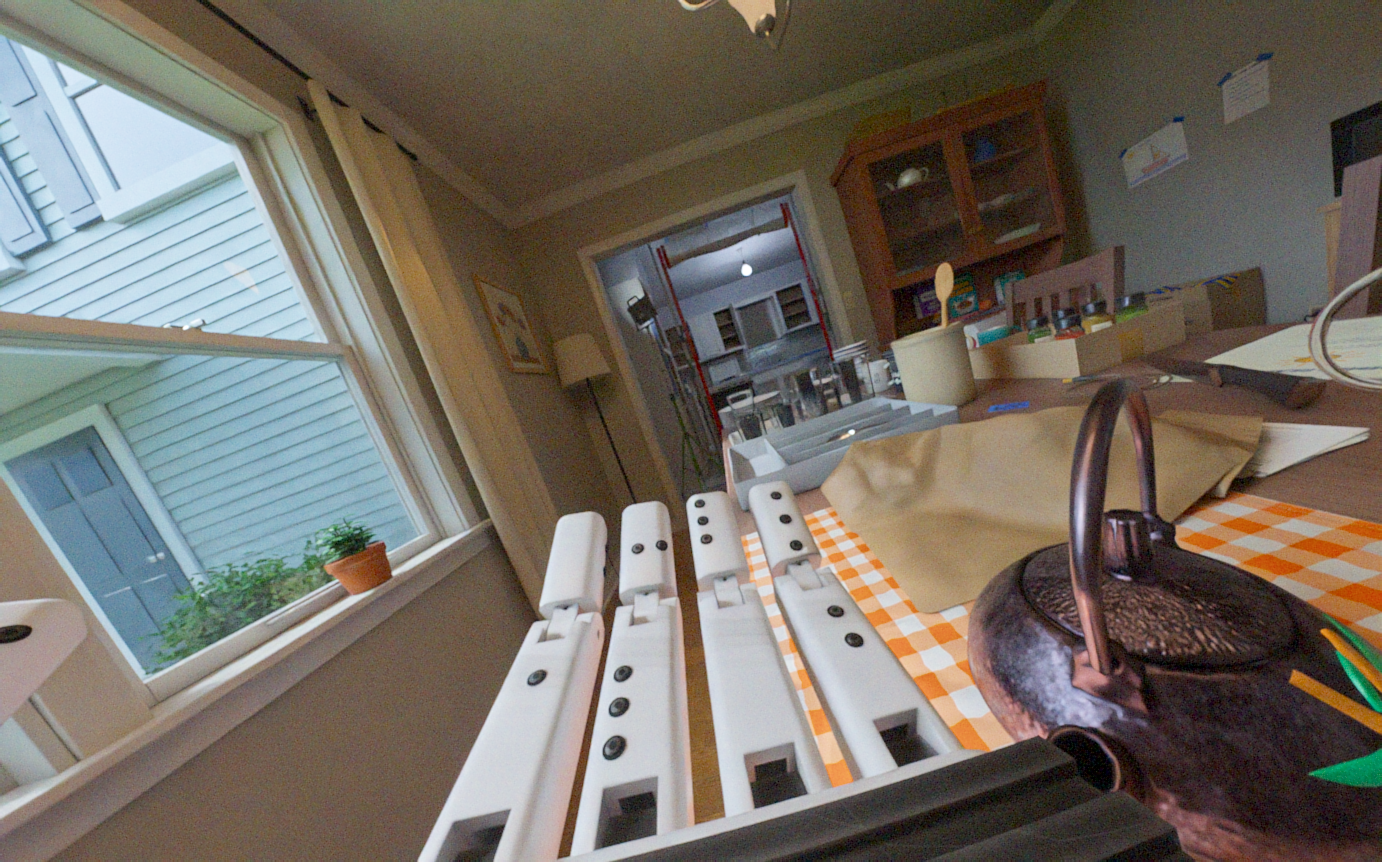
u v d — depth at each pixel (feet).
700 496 0.352
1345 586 0.542
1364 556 0.572
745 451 2.803
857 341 8.017
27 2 1.975
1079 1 6.116
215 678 1.849
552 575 0.288
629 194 7.449
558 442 6.659
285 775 1.940
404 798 2.452
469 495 4.084
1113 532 0.425
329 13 3.318
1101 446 0.335
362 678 2.470
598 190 7.374
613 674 0.206
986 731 0.545
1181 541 0.741
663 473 8.415
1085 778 0.321
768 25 2.863
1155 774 0.326
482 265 5.955
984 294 7.738
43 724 1.338
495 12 3.817
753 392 13.480
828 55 6.014
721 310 20.099
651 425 8.304
